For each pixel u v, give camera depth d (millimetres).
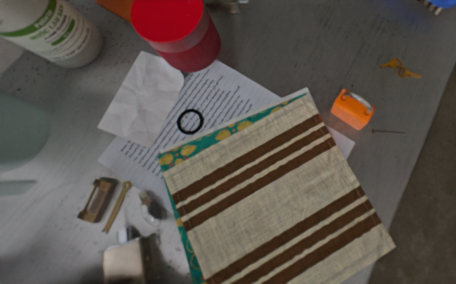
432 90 527
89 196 478
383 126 511
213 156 495
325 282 444
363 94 527
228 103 525
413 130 508
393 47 552
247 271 448
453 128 1303
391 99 524
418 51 549
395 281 1145
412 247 1176
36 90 538
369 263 450
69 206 483
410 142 503
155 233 469
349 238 459
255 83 535
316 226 464
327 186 480
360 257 452
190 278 451
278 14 575
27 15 416
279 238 459
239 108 522
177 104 526
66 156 505
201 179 485
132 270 430
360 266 449
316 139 501
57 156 505
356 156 497
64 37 475
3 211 484
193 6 440
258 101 525
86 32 510
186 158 496
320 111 519
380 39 557
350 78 536
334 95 527
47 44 465
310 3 580
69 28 476
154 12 438
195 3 442
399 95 526
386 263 1162
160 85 536
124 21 575
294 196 476
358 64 543
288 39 559
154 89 534
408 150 499
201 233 463
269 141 501
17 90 538
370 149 500
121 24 573
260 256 453
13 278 460
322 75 538
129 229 471
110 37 565
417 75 533
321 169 487
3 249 470
